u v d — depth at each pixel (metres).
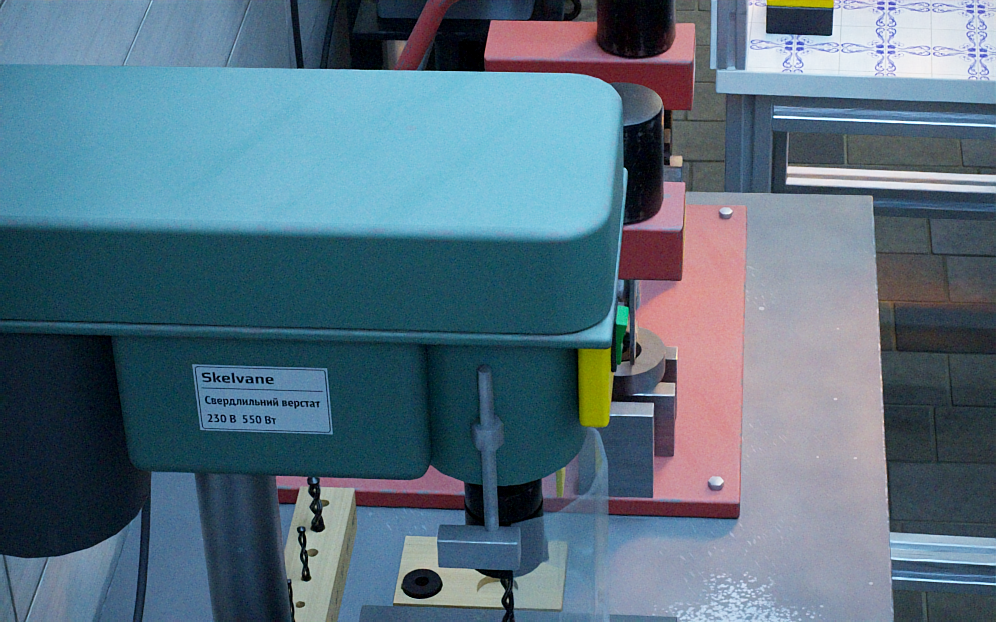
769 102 2.559
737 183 2.619
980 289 3.694
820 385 2.181
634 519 2.044
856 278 2.312
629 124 1.908
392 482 2.065
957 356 3.559
